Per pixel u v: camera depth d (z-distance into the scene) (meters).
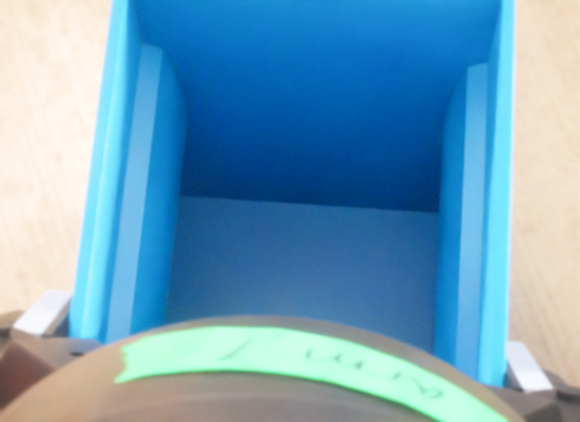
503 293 0.233
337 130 0.307
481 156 0.268
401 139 0.309
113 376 0.116
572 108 0.356
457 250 0.267
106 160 0.246
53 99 0.359
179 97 0.292
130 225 0.266
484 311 0.249
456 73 0.279
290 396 0.103
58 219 0.349
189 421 0.097
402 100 0.291
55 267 0.345
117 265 0.262
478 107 0.272
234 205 0.346
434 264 0.341
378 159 0.319
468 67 0.276
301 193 0.340
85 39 0.365
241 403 0.101
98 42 0.364
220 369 0.111
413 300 0.338
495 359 0.230
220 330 0.124
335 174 0.328
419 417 0.106
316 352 0.117
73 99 0.359
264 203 0.346
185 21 0.268
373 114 0.298
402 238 0.343
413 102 0.292
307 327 0.127
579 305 0.340
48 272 0.345
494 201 0.244
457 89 0.282
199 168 0.331
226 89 0.293
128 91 0.264
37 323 0.224
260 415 0.098
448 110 0.291
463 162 0.270
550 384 0.241
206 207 0.346
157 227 0.277
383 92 0.289
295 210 0.346
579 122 0.355
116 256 0.263
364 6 0.258
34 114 0.358
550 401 0.190
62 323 0.229
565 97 0.357
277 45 0.274
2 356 0.192
